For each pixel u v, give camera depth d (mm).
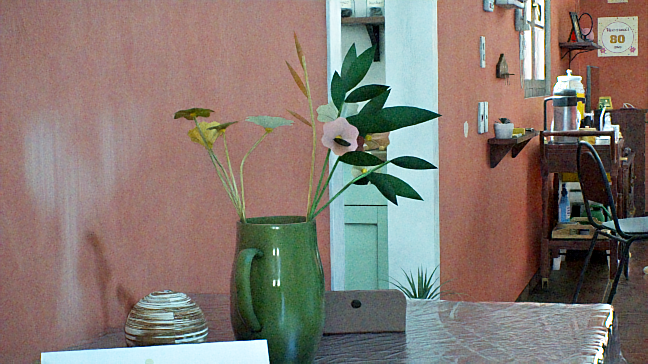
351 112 1319
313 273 1295
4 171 1329
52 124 1431
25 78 1371
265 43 2176
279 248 1279
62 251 1456
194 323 1136
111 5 1579
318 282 1301
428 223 3682
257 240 1283
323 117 1322
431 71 3641
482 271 4675
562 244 6141
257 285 1278
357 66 1263
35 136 1393
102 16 1555
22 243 1366
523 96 5924
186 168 1826
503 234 5250
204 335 1149
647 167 9353
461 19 4183
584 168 5407
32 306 1388
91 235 1528
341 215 2647
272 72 2215
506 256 5348
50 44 1425
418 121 1306
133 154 1646
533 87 6614
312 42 2459
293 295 1278
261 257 1278
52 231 1432
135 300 1655
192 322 1135
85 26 1510
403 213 3701
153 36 1707
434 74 3668
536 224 6519
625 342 5003
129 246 1636
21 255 1364
